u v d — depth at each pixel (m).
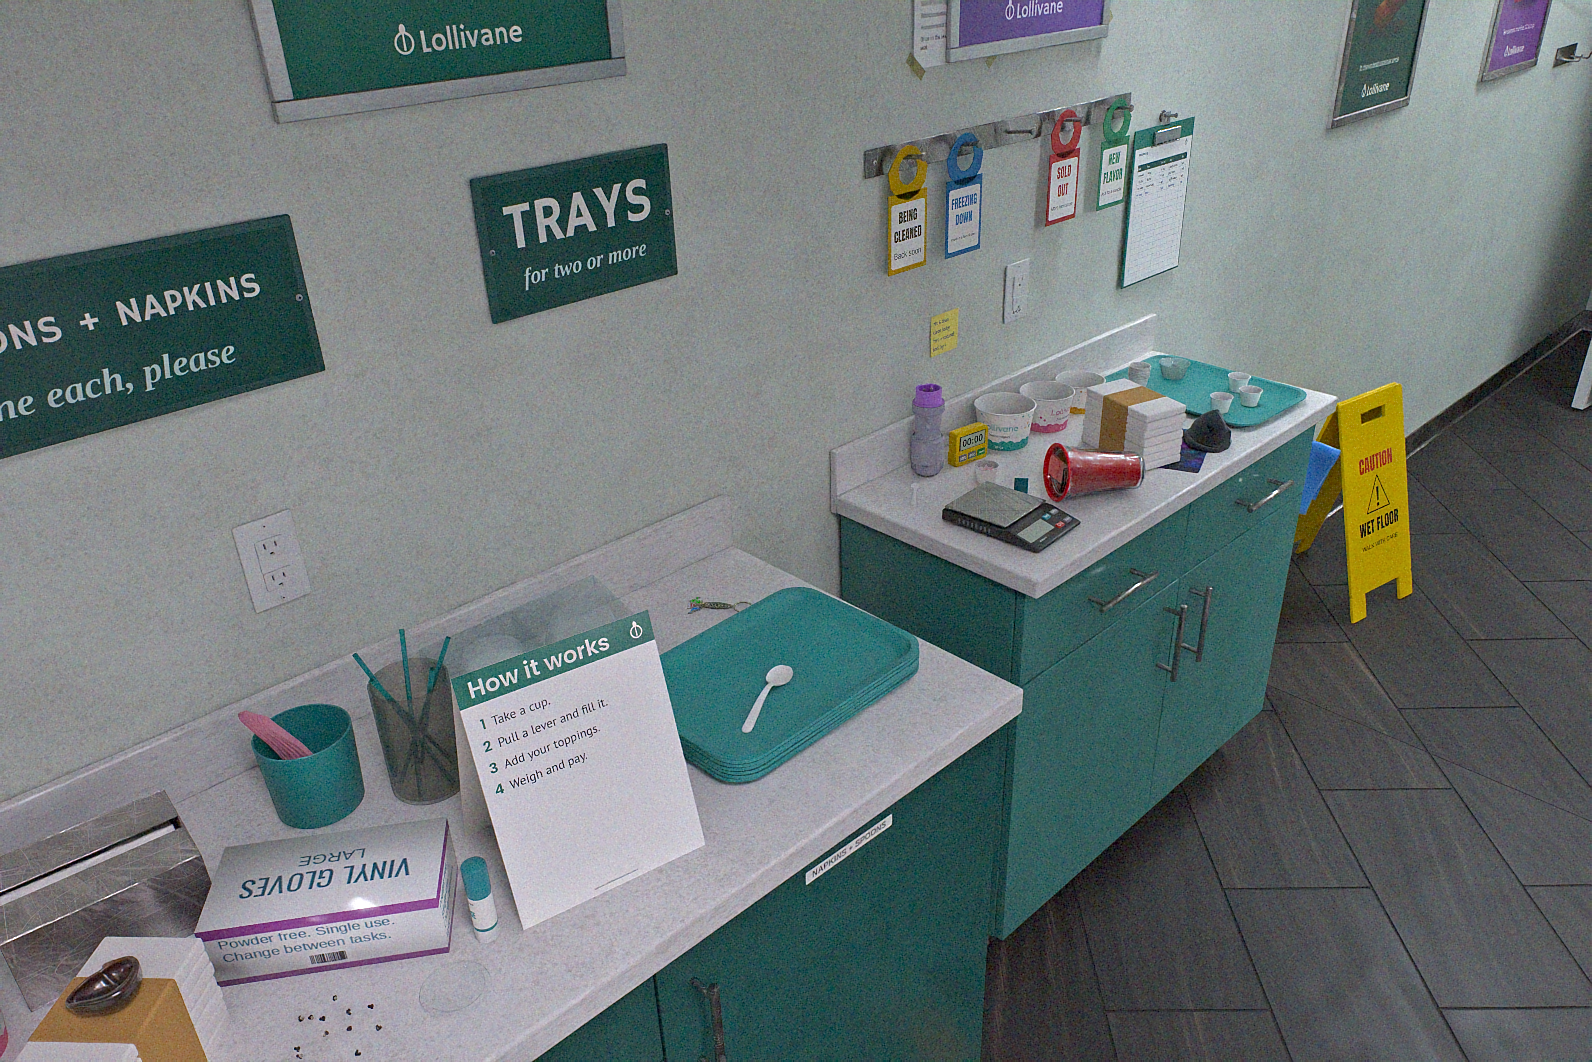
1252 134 2.745
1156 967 2.292
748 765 1.392
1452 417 4.507
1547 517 3.847
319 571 1.473
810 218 1.858
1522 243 4.429
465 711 1.175
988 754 1.617
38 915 1.144
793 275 1.873
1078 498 2.061
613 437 1.727
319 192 1.324
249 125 1.251
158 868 1.196
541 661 1.211
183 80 1.195
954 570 1.962
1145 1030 2.167
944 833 1.603
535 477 1.654
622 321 1.671
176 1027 1.046
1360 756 2.826
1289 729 2.924
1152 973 2.280
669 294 1.713
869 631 1.645
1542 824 2.606
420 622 1.600
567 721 1.232
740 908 1.287
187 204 1.235
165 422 1.290
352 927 1.168
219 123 1.231
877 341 2.064
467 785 1.294
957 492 2.096
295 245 1.312
